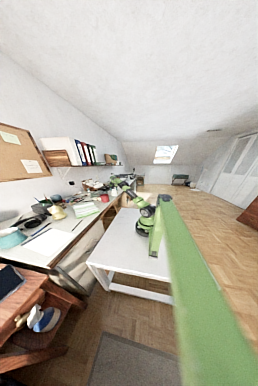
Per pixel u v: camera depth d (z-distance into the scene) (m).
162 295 0.569
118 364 0.419
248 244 1.041
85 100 0.940
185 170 3.776
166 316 0.553
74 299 0.469
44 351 0.336
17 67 0.595
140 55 0.557
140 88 0.798
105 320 0.540
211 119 1.363
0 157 0.548
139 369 0.408
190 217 1.581
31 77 0.665
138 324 0.526
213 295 0.053
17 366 0.261
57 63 0.597
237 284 0.697
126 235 0.544
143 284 0.701
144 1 0.373
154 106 1.047
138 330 0.507
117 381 0.386
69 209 0.732
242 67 0.632
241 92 0.853
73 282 0.472
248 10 0.397
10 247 0.390
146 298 0.568
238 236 1.158
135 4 0.380
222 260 0.871
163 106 1.048
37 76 0.683
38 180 0.757
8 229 0.416
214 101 0.972
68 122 0.983
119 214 0.776
